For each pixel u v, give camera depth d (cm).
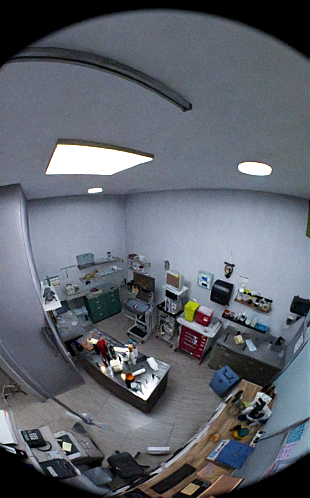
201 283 271.9
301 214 136.6
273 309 187.0
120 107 31.8
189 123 43.1
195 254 277.8
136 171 131.5
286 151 43.4
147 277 300.0
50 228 271.8
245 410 80.3
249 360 174.2
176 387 204.1
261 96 17.6
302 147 33.1
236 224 211.6
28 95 12.0
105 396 174.7
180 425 127.9
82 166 87.3
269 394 93.2
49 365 142.3
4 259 96.8
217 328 238.1
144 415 147.2
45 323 139.0
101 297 358.0
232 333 225.5
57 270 302.7
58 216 278.9
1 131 19.3
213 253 251.2
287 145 37.9
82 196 307.2
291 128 25.3
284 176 80.3
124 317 401.3
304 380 60.4
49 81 11.1
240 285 225.5
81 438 67.8
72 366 172.1
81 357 184.4
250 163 74.4
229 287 224.3
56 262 297.8
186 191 260.0
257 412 71.2
